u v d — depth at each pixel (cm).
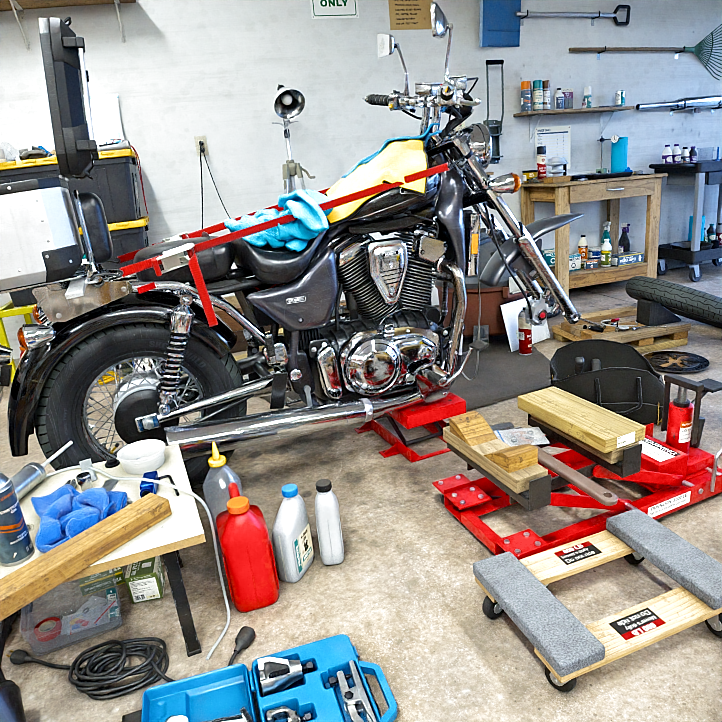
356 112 363.9
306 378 187.8
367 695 108.4
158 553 111.2
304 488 191.6
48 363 158.7
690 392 234.5
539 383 257.5
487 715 105.5
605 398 208.7
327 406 183.8
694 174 403.6
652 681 108.2
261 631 131.6
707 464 171.3
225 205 356.8
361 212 181.5
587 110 389.7
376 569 149.1
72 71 134.6
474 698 109.3
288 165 323.2
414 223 194.0
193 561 159.0
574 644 103.4
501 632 124.6
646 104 413.4
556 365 231.9
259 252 169.4
